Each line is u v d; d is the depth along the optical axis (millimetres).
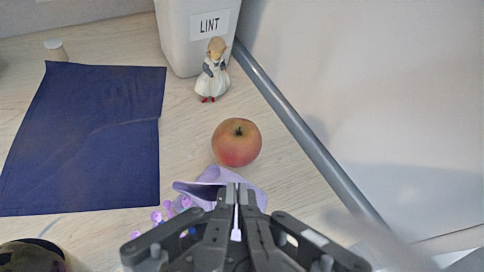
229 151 299
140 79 433
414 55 218
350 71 281
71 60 453
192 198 233
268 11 374
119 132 366
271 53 401
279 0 346
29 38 479
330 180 371
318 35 305
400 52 227
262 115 405
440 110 213
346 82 290
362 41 256
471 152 203
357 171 318
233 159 304
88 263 281
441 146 222
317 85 333
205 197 283
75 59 454
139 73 441
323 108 336
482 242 217
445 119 212
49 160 344
